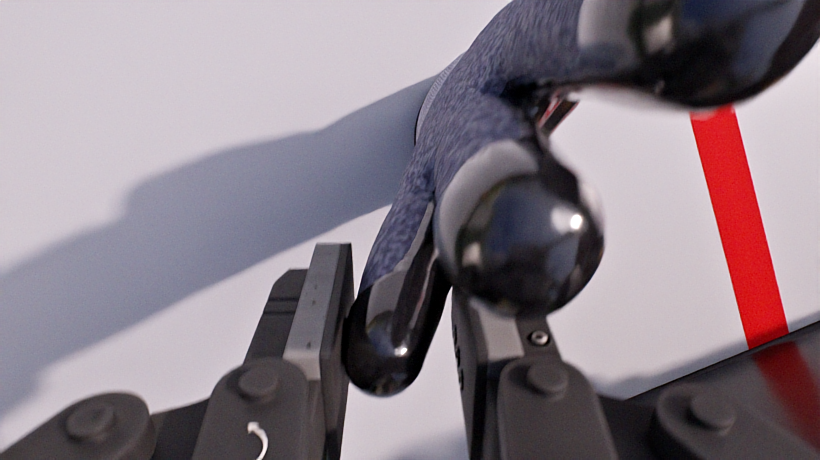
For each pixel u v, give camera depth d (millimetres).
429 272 101
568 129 282
